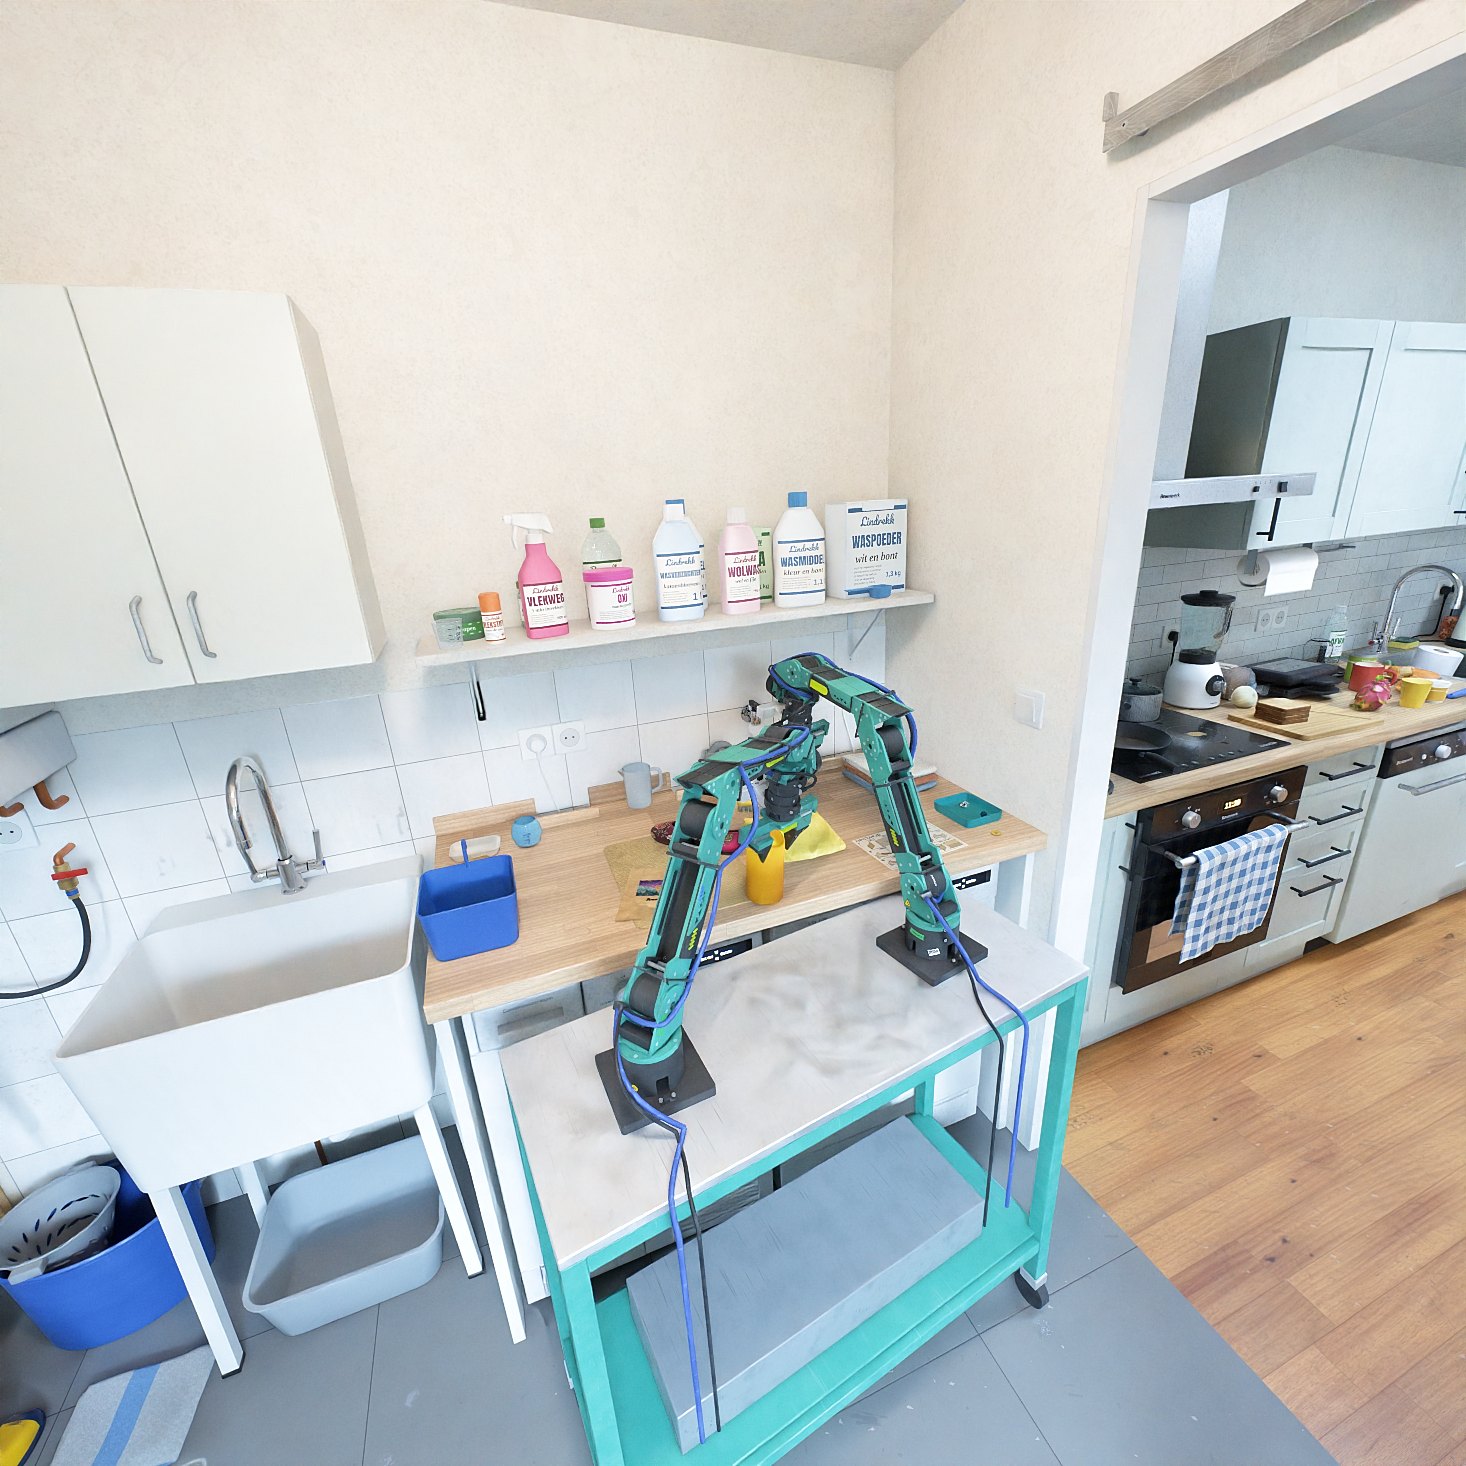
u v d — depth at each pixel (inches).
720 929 49.81
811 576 63.56
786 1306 46.65
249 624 47.09
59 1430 52.54
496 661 63.92
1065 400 50.56
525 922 51.48
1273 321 70.46
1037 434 53.48
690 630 59.57
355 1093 51.09
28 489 41.03
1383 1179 64.86
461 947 47.32
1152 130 41.56
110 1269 55.93
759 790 49.71
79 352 40.08
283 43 46.83
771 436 67.01
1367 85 32.14
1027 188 50.56
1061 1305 56.54
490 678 64.18
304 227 50.02
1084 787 56.44
